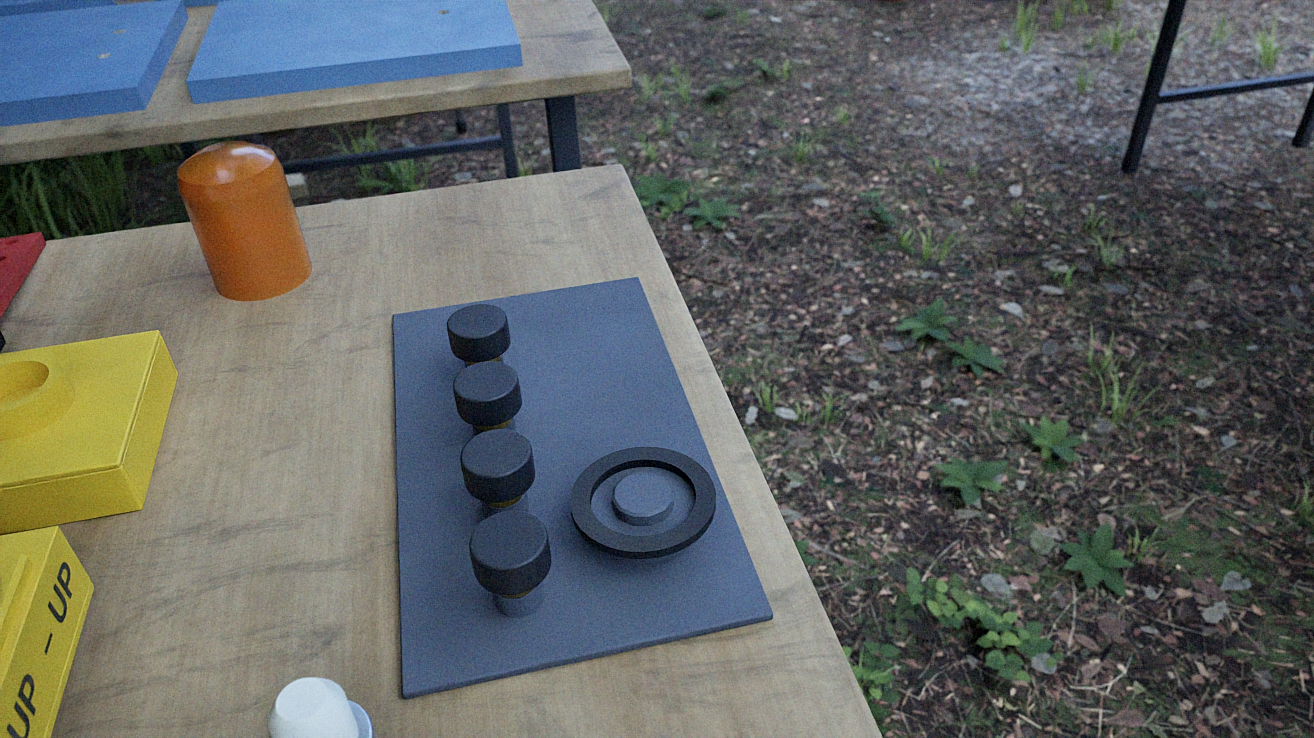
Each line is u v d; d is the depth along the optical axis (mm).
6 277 518
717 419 432
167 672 337
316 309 512
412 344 478
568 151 883
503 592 330
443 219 584
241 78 735
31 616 298
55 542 321
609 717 317
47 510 388
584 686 327
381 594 361
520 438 372
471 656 333
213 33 812
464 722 318
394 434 431
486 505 376
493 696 325
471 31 795
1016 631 1230
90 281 542
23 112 715
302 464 418
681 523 359
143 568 374
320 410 446
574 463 407
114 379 425
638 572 360
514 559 325
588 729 314
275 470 415
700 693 323
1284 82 2158
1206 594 1277
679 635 338
